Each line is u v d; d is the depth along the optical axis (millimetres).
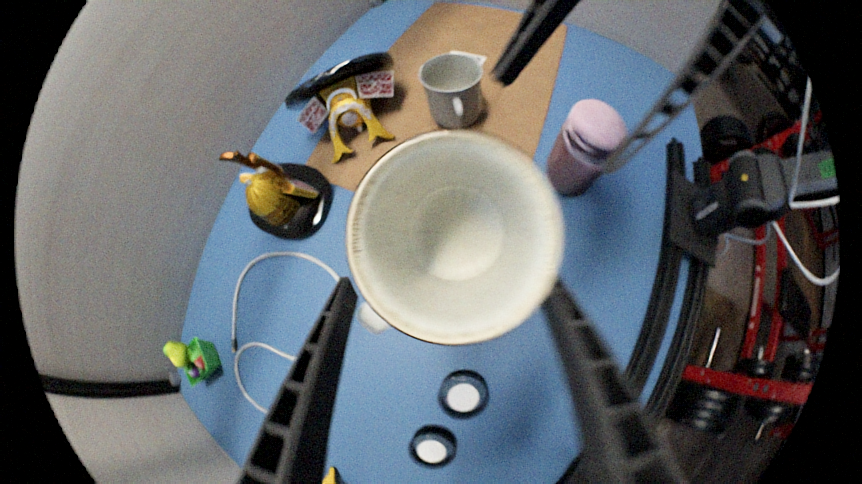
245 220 428
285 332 356
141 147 225
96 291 167
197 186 379
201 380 335
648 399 231
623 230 304
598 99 362
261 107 452
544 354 288
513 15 451
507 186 103
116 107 141
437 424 287
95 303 161
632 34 343
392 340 327
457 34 453
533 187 83
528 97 380
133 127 193
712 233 224
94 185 144
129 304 253
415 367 313
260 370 347
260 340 361
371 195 91
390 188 99
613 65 376
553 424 258
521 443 258
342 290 101
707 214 204
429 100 334
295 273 378
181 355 294
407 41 471
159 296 334
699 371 580
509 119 374
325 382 72
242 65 352
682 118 319
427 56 445
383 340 329
